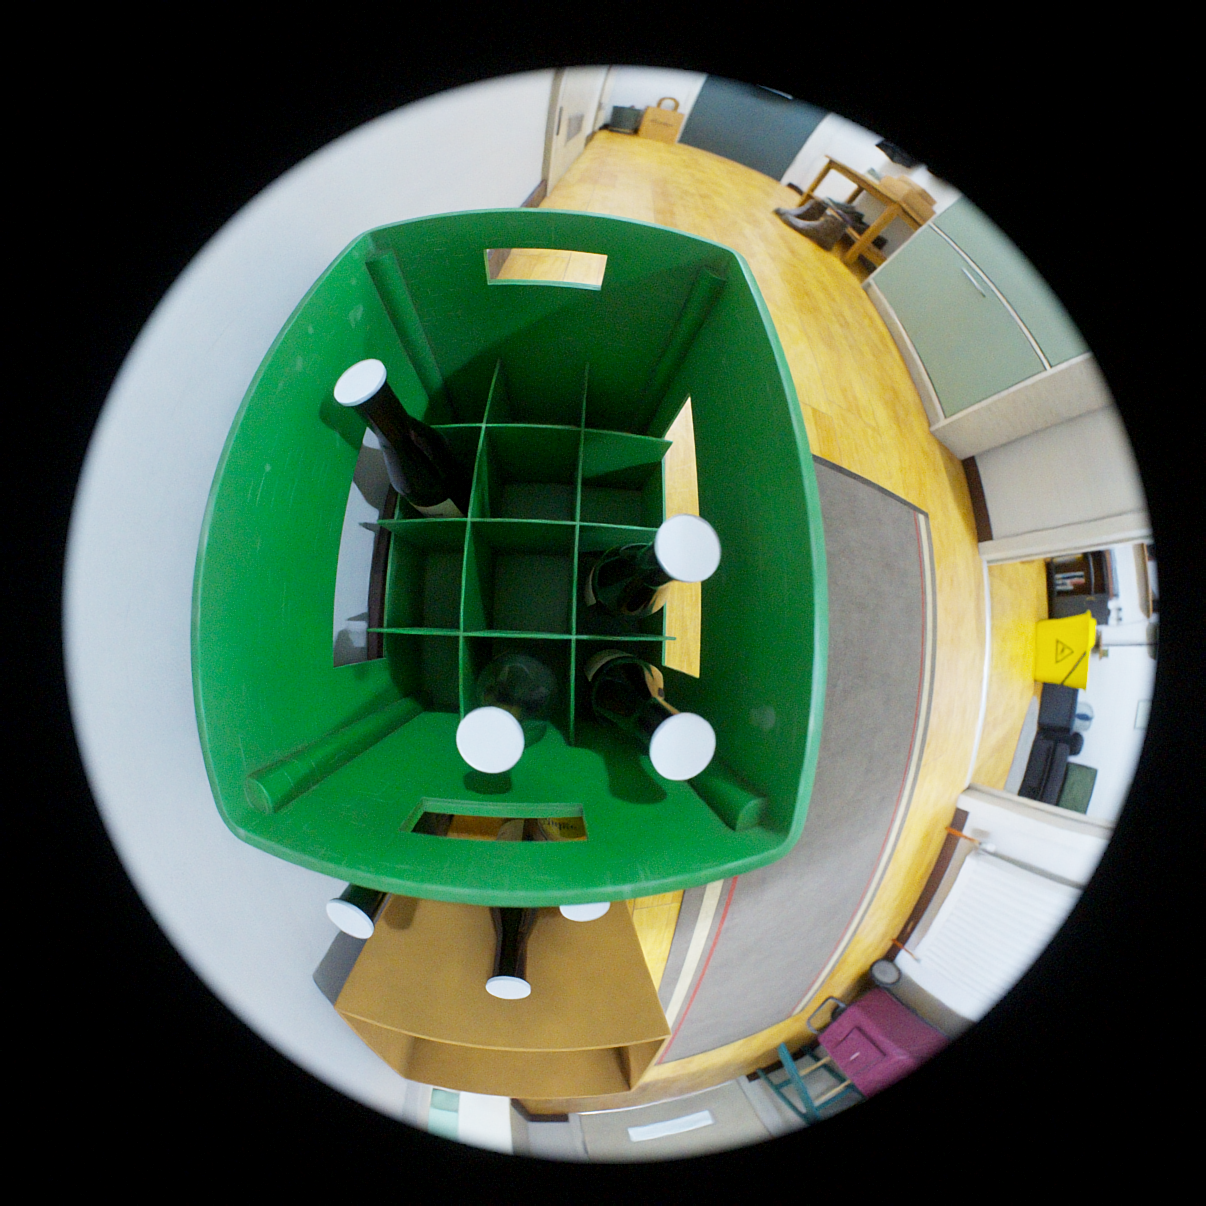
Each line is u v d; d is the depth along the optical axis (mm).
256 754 85
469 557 228
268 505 96
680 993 354
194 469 59
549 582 342
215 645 69
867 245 471
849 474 453
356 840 85
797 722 109
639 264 138
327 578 153
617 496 361
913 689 473
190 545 67
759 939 389
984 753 608
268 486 93
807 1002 429
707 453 192
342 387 104
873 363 533
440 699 314
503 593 333
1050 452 271
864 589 444
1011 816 339
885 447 498
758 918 388
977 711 576
